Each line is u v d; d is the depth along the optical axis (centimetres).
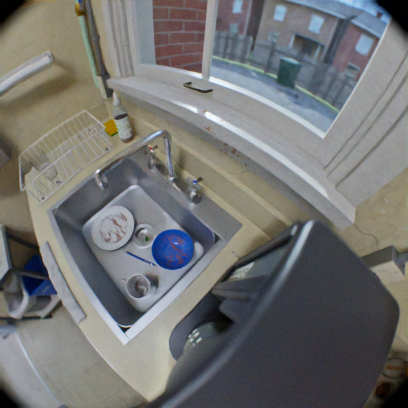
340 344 6.7
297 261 10.3
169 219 64.8
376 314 7.4
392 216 15.4
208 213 47.1
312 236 11.3
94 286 36.1
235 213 48.1
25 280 64.4
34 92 34.2
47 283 70.2
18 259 65.5
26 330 70.2
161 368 25.9
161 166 53.3
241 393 5.6
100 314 30.6
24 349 58.5
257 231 45.6
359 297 8.5
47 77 34.7
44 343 70.3
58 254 36.8
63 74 39.4
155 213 65.9
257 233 45.3
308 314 8.3
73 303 30.3
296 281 9.5
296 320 8.1
